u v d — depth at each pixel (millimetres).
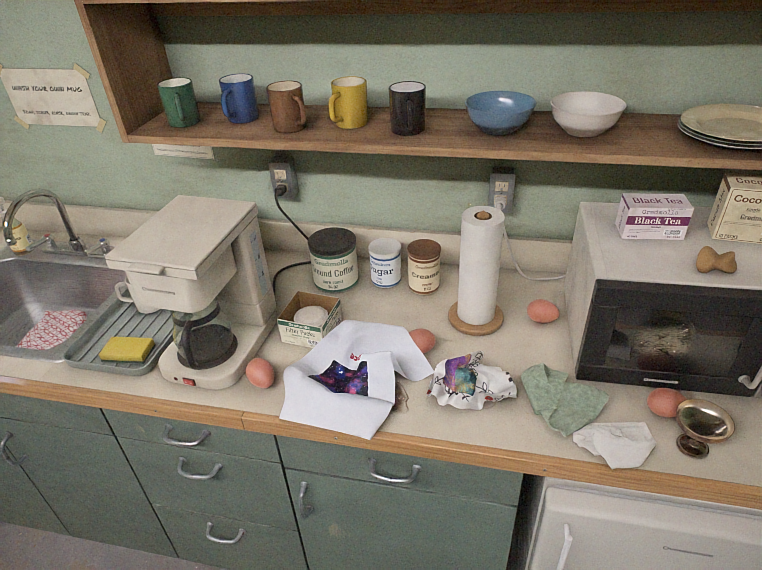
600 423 1113
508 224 1502
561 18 1182
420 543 1378
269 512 1449
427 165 1450
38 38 1474
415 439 1103
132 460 1441
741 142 1041
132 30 1286
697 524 1016
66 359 1301
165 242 1098
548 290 1475
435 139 1191
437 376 1181
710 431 1023
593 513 1046
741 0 1080
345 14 1252
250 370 1211
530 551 1281
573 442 1080
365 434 1094
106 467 1494
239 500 1446
